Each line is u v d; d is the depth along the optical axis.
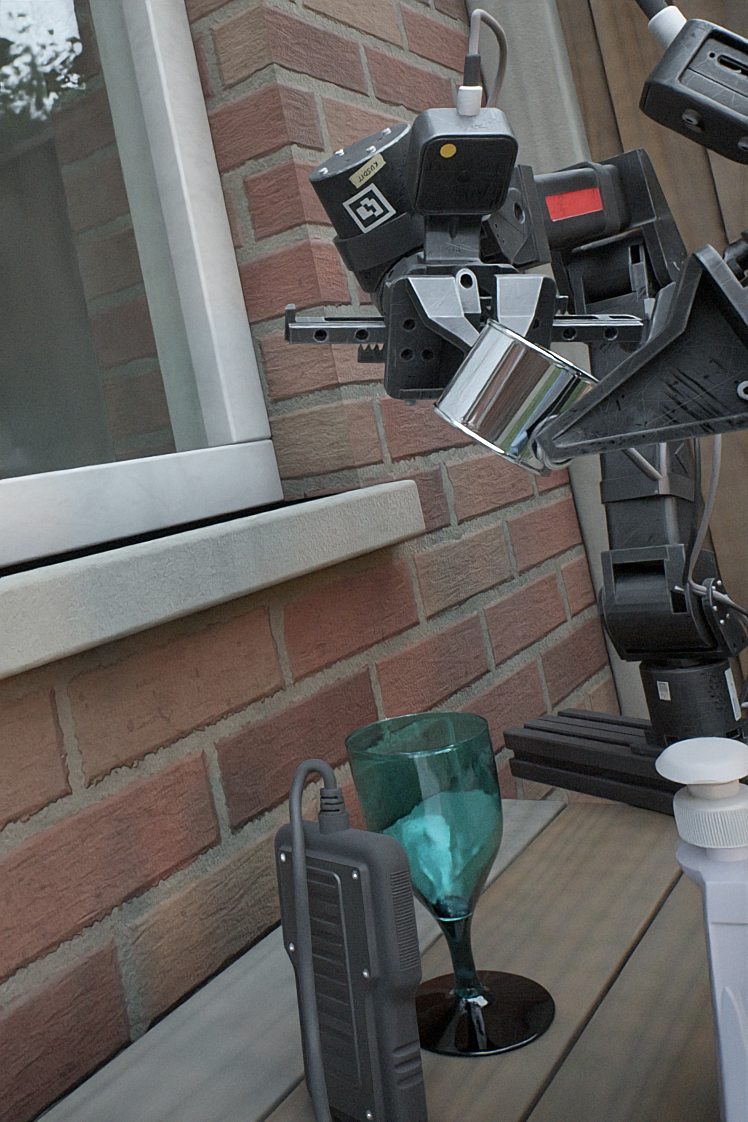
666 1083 0.469
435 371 0.511
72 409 1.563
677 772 0.405
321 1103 0.409
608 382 0.355
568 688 1.191
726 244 1.224
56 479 0.762
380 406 0.984
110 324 1.100
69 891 0.598
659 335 0.341
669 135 1.250
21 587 0.569
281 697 0.783
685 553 0.739
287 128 0.951
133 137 0.986
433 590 0.994
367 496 0.866
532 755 0.893
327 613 0.851
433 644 0.974
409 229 0.569
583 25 1.306
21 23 1.576
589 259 0.831
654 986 0.547
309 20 1.024
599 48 1.297
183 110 0.973
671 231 0.815
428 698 0.948
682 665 0.767
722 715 0.751
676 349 0.350
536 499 1.226
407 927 0.458
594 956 0.588
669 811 0.763
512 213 0.627
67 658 0.630
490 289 0.524
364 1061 0.458
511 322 0.479
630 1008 0.532
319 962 0.483
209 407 0.951
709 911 0.395
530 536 1.192
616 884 0.671
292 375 0.965
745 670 1.232
